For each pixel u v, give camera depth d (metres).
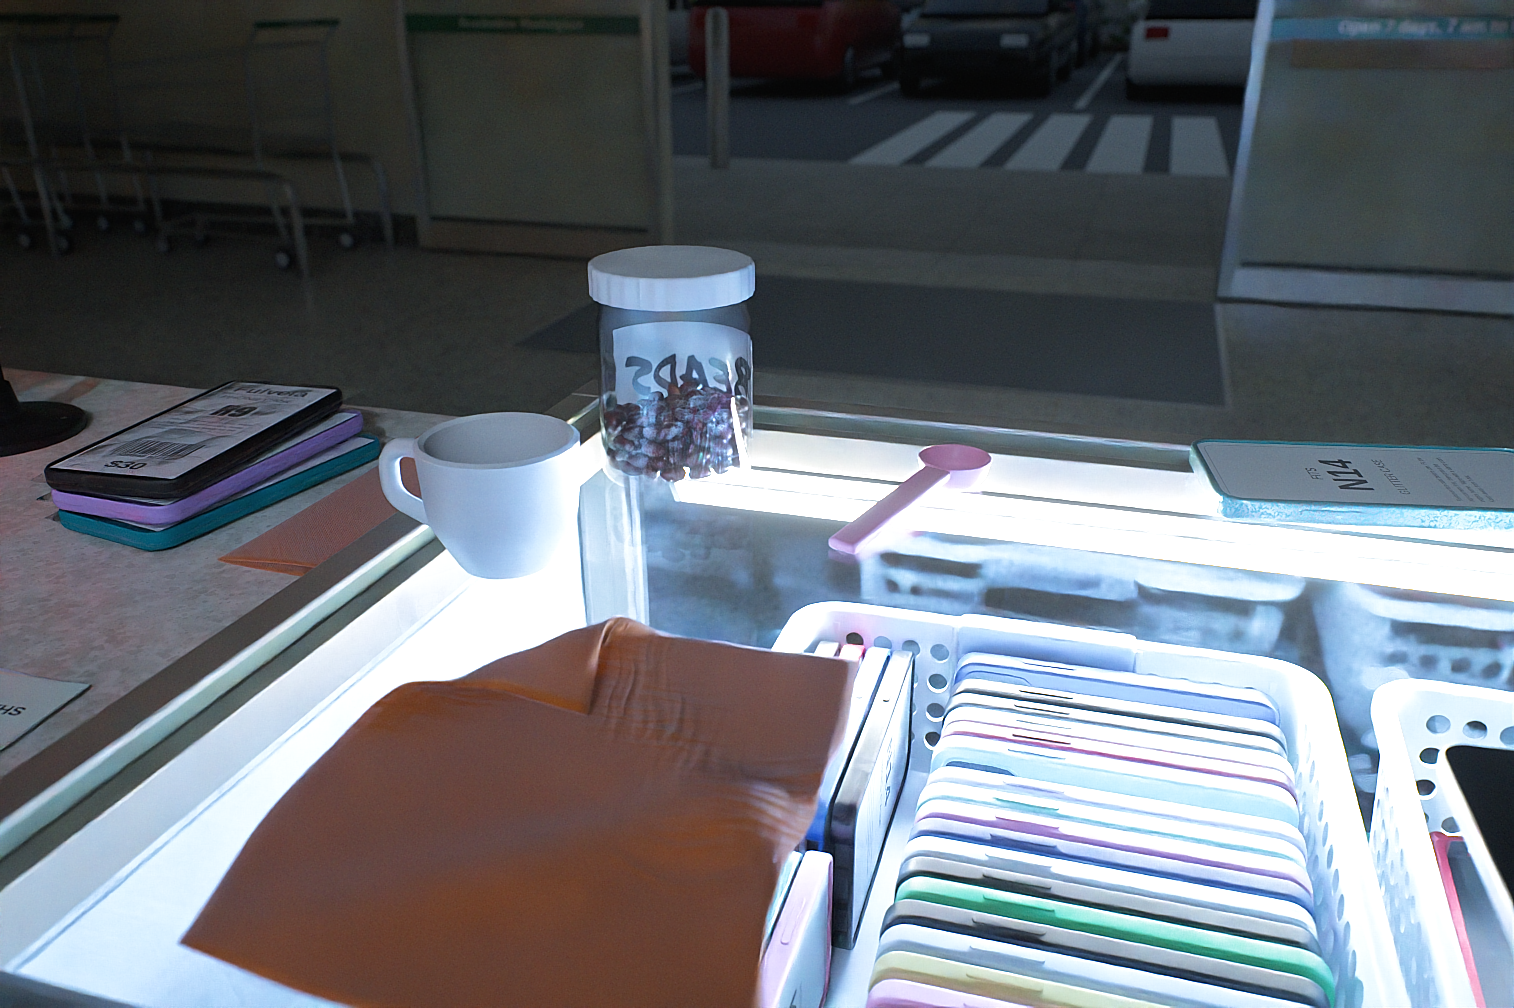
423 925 0.303
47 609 0.528
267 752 0.480
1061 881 0.471
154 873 0.429
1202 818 0.506
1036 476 0.636
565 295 5.019
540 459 0.460
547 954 0.296
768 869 0.319
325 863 0.326
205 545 0.587
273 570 0.560
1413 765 0.595
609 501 0.720
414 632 0.574
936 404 3.707
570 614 0.736
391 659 0.556
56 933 0.392
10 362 4.127
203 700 0.413
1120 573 2.642
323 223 5.828
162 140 6.201
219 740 0.407
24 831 0.351
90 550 0.583
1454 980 0.412
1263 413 3.619
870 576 2.630
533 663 0.401
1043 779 0.545
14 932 0.338
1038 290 5.079
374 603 0.485
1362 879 0.458
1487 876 0.318
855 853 0.528
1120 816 0.507
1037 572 2.647
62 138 5.707
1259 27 4.518
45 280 5.258
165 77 6.062
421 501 0.504
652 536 2.824
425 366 4.087
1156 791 0.532
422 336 4.435
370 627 0.482
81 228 6.366
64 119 6.329
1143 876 0.473
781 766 0.364
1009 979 0.423
